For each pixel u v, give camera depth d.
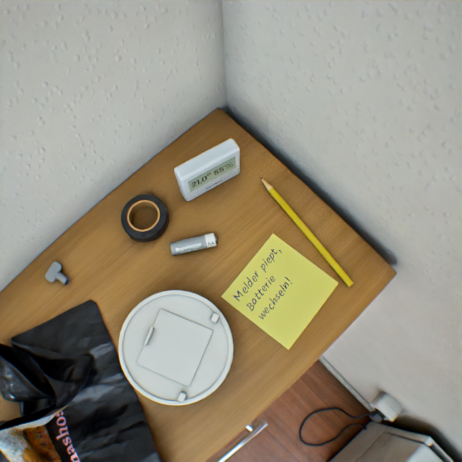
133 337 0.387
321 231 0.461
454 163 0.280
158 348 0.382
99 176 0.445
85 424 0.388
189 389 0.370
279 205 0.472
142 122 0.430
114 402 0.404
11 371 0.374
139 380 0.374
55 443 0.382
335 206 0.495
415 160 0.318
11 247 0.410
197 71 0.431
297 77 0.369
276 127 0.473
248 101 0.481
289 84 0.388
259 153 0.495
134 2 0.293
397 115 0.299
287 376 0.411
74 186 0.423
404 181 0.350
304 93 0.380
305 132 0.430
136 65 0.356
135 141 0.447
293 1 0.292
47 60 0.276
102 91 0.350
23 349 0.405
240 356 0.420
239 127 0.507
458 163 0.276
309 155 0.459
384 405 0.891
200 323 0.390
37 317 0.437
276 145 0.507
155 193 0.481
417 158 0.314
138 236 0.448
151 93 0.404
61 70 0.295
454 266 0.368
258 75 0.420
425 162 0.309
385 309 0.585
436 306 0.450
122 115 0.397
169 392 0.370
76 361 0.401
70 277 0.451
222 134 0.505
